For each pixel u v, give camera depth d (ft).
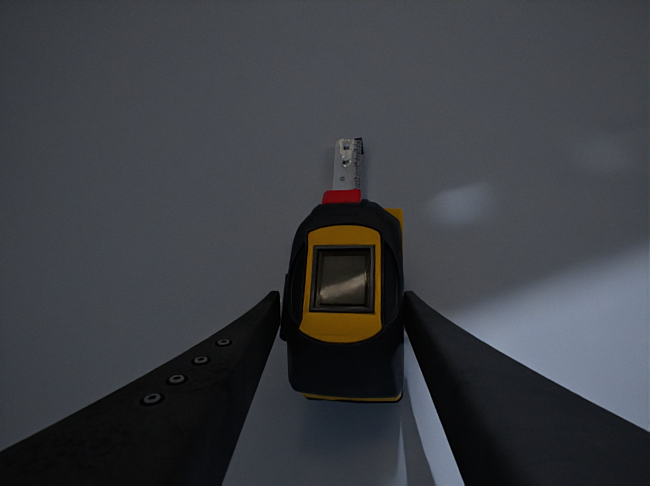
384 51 0.946
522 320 0.641
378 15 1.003
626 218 0.686
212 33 1.075
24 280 0.826
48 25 1.208
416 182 0.781
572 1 0.918
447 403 0.316
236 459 0.620
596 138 0.760
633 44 0.840
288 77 0.960
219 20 1.094
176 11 1.141
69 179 0.928
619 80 0.807
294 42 1.009
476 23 0.937
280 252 0.762
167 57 1.061
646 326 0.611
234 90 0.970
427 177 0.782
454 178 0.771
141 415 0.245
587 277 0.654
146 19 1.147
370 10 1.015
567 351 0.613
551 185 0.733
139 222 0.844
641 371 0.587
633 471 0.194
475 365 0.308
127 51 1.098
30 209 0.907
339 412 0.626
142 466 0.201
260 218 0.802
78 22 1.191
